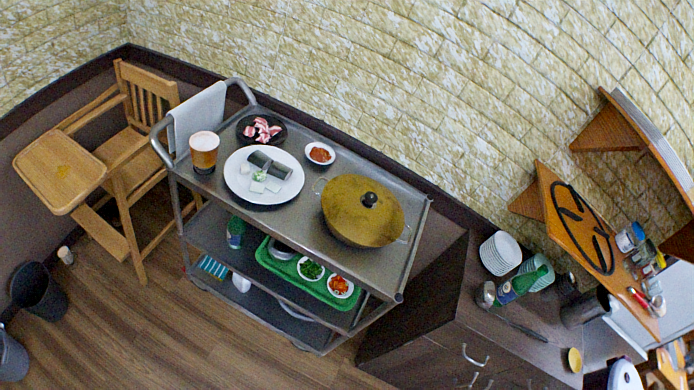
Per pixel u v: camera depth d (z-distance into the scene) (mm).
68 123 911
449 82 716
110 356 1182
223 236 1100
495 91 668
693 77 283
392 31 680
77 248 1388
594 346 1032
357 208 772
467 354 897
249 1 753
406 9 618
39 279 1127
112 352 1196
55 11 611
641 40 337
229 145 894
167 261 1523
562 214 606
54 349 1089
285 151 905
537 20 476
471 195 948
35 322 1110
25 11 501
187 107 779
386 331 1287
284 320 1334
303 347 1324
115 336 1239
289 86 948
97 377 1109
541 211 682
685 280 605
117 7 850
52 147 826
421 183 983
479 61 634
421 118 837
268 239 1119
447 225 1080
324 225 827
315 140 1008
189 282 1501
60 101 890
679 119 377
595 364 1108
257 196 805
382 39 709
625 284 572
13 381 899
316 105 963
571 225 597
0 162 737
